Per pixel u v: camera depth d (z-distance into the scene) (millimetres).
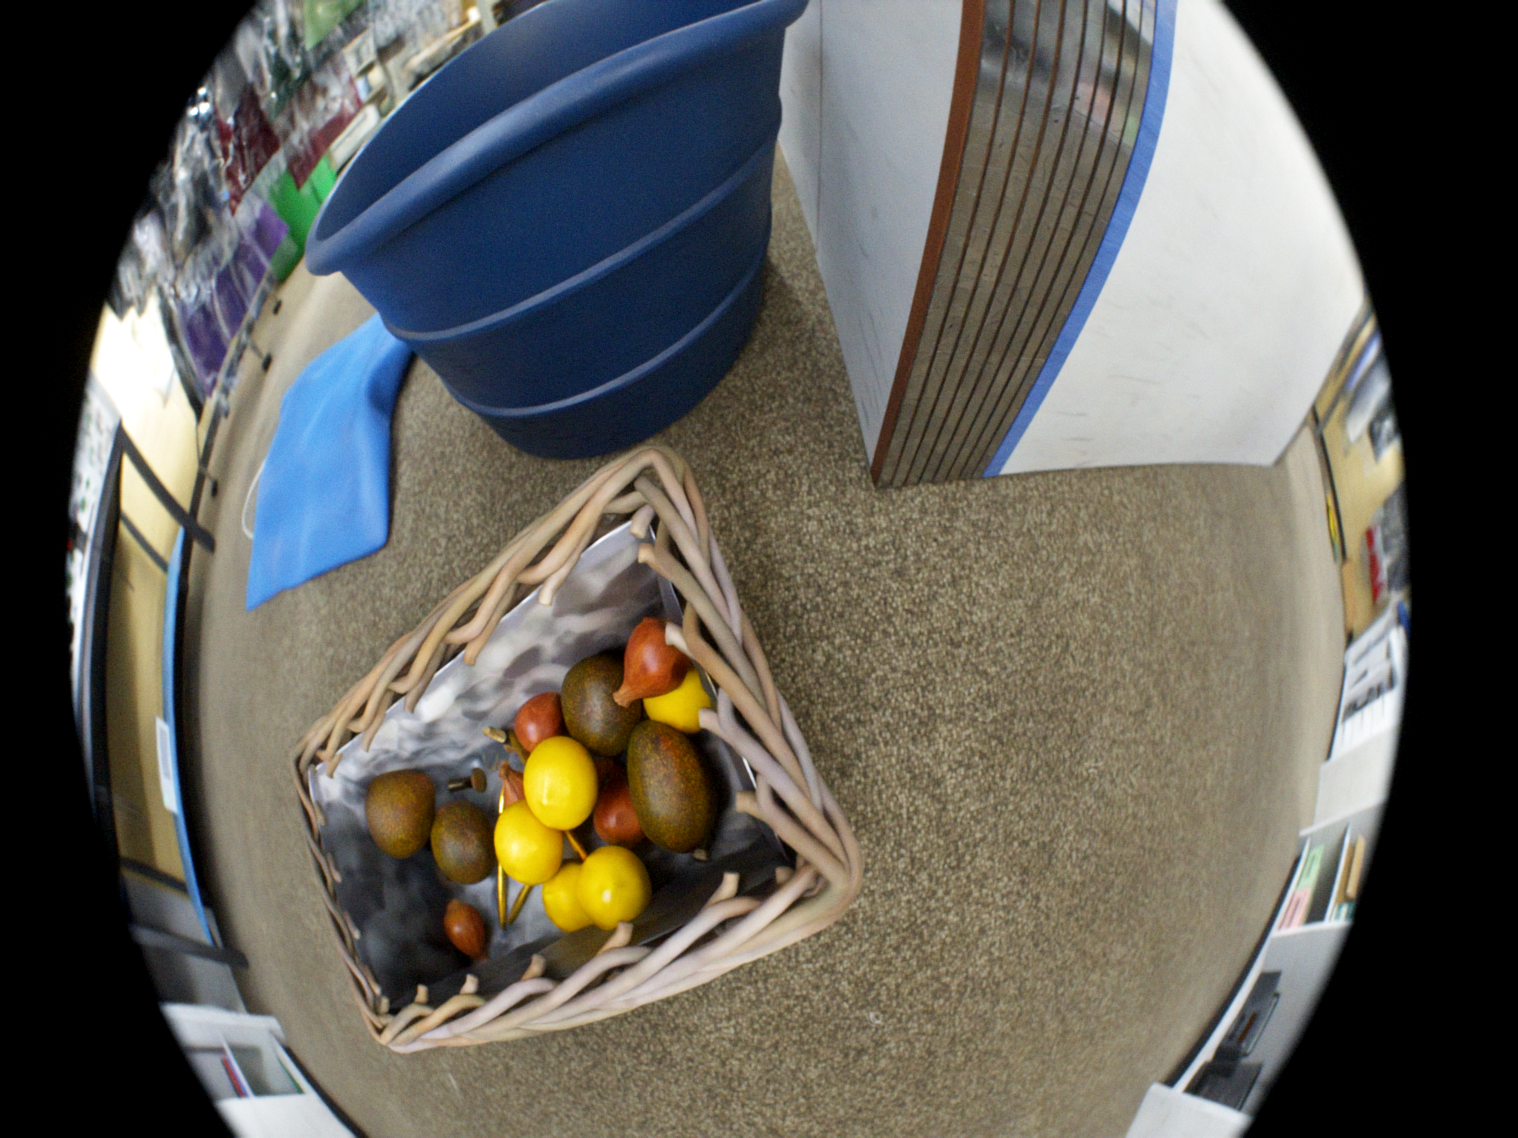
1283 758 292
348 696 276
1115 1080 243
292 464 569
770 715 260
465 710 348
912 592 487
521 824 336
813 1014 383
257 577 574
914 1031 363
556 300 309
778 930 219
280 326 919
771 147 345
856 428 539
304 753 259
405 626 523
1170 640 434
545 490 551
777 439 542
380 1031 195
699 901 260
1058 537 487
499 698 367
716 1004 393
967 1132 298
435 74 307
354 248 175
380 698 271
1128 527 481
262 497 560
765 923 218
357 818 310
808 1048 371
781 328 585
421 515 563
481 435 585
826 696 468
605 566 309
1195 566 453
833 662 475
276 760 484
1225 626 419
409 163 364
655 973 221
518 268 274
